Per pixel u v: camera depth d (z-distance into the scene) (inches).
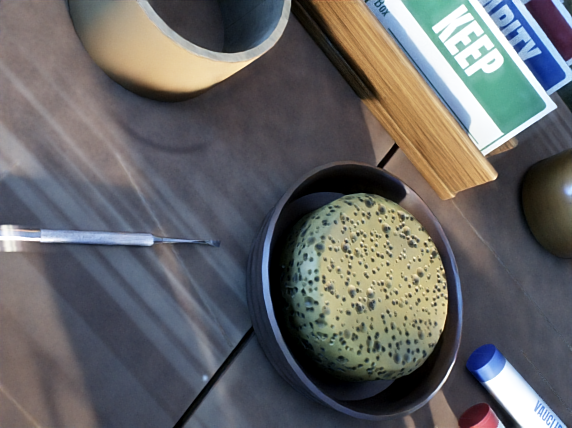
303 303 15.34
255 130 17.08
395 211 16.54
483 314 19.25
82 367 14.20
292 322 15.70
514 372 18.41
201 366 15.33
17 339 13.76
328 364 15.71
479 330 19.07
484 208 20.01
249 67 17.34
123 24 14.51
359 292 15.64
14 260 14.00
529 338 19.83
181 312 15.36
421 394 16.49
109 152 15.30
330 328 15.20
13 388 13.57
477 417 17.84
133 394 14.56
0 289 13.79
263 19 16.07
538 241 20.44
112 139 15.39
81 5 15.15
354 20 17.48
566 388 20.09
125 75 15.40
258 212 16.69
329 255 15.47
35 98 14.80
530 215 20.29
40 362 13.87
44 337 13.99
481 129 18.61
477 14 17.74
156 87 15.51
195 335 15.40
